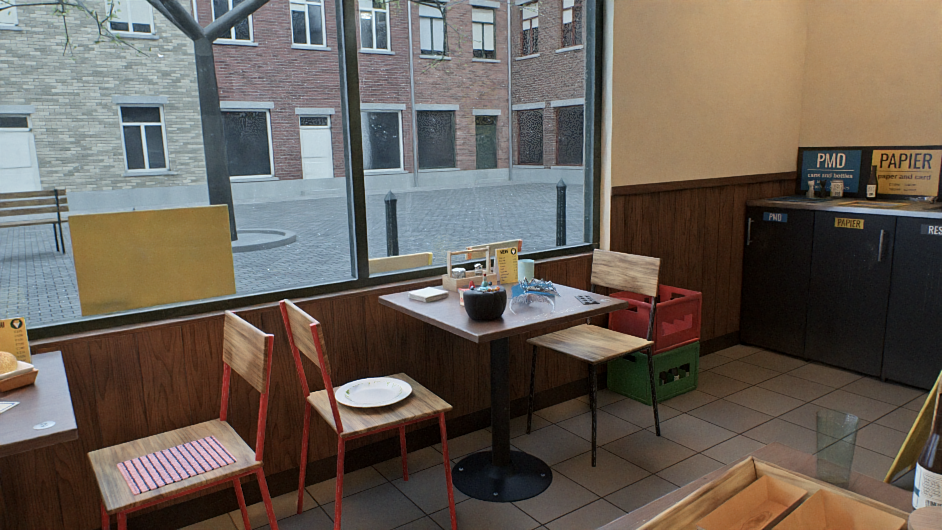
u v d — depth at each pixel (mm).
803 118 4247
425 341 2823
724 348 4137
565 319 2238
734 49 3764
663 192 3586
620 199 3397
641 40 3317
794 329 3892
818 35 4103
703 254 3876
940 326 3255
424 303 2459
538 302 2428
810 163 4228
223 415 2112
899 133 3797
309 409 2314
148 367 2193
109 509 1606
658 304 3189
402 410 2159
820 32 4091
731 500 1001
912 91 3715
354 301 2599
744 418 3114
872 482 1117
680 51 3499
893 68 3780
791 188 4326
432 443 2918
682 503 988
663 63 3436
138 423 2201
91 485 2145
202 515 2367
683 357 3386
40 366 1844
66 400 1585
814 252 3733
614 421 3119
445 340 2883
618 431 3011
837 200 3901
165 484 1714
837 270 3639
